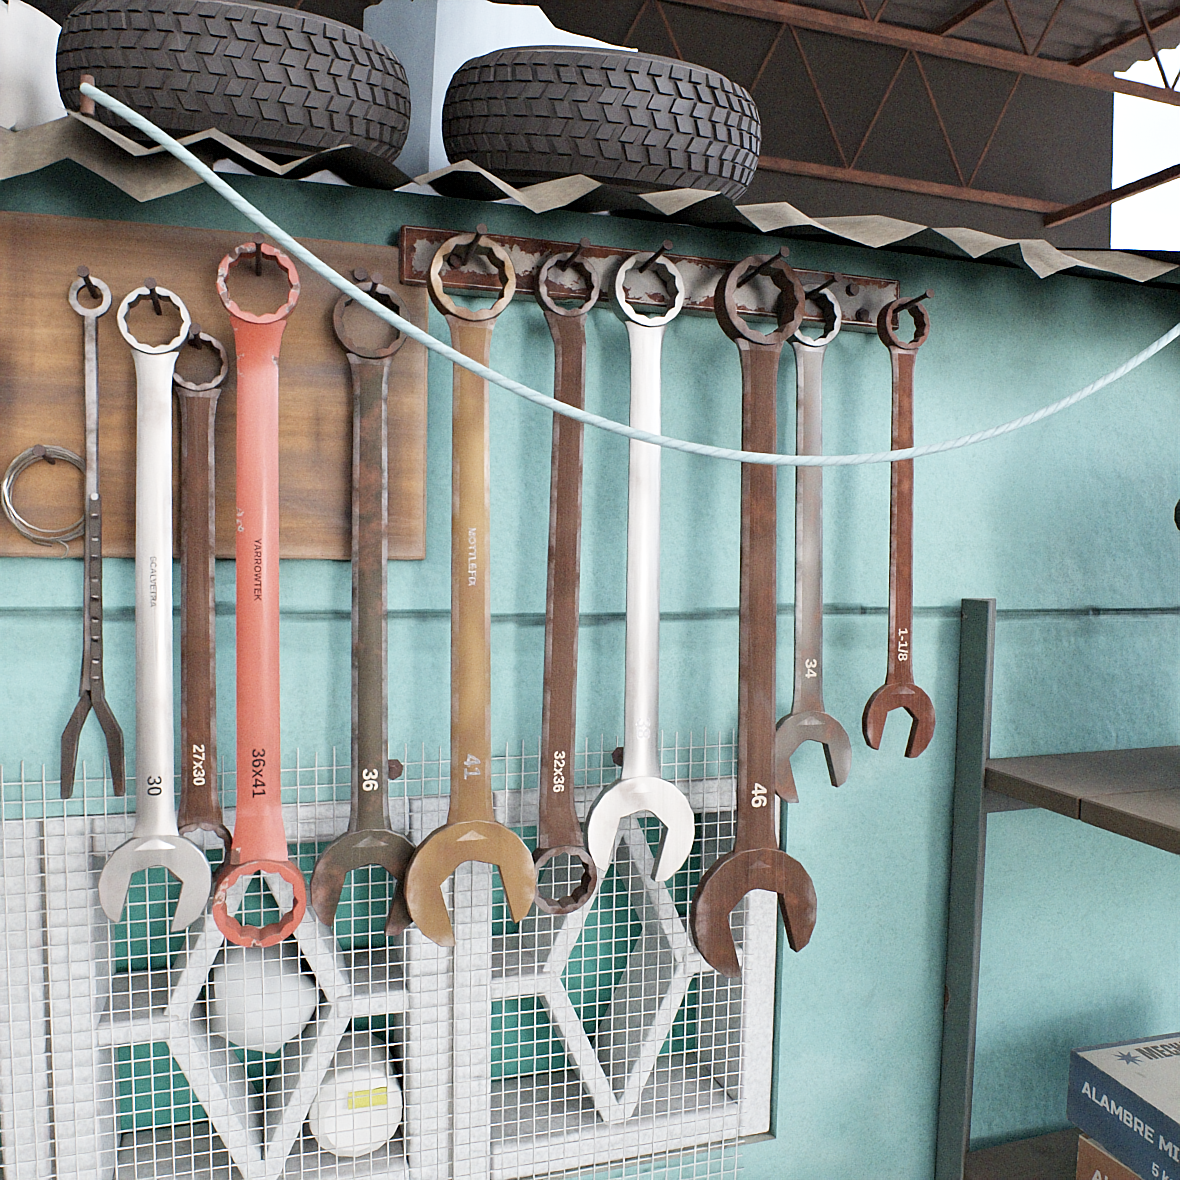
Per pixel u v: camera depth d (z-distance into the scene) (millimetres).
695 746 794
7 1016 660
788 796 765
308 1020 754
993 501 873
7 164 541
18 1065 664
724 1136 835
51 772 655
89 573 620
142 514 614
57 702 654
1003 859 900
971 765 838
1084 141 6487
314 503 680
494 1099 842
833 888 846
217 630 683
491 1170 761
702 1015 912
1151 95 4620
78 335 629
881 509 838
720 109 760
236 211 671
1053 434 889
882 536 840
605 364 757
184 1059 701
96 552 615
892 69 6015
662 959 847
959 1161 848
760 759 733
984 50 4315
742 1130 841
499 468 737
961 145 6195
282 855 643
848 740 781
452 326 666
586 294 721
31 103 870
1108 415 908
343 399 682
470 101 776
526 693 753
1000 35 6020
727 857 731
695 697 796
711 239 777
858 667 840
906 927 871
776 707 819
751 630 728
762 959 836
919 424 845
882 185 5933
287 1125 727
